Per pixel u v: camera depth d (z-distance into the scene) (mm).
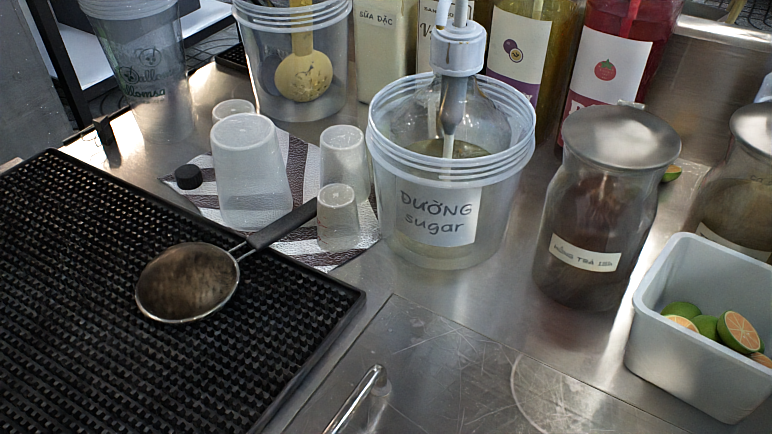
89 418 437
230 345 477
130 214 591
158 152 688
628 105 469
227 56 844
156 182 647
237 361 468
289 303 505
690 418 439
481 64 462
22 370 468
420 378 459
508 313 511
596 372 467
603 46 564
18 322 497
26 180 632
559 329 498
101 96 2411
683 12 1487
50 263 548
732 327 422
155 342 480
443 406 441
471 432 426
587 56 580
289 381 458
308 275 538
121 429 423
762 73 584
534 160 673
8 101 1679
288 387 445
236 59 843
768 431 432
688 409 444
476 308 515
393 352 477
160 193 633
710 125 638
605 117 451
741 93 604
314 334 490
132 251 554
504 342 488
